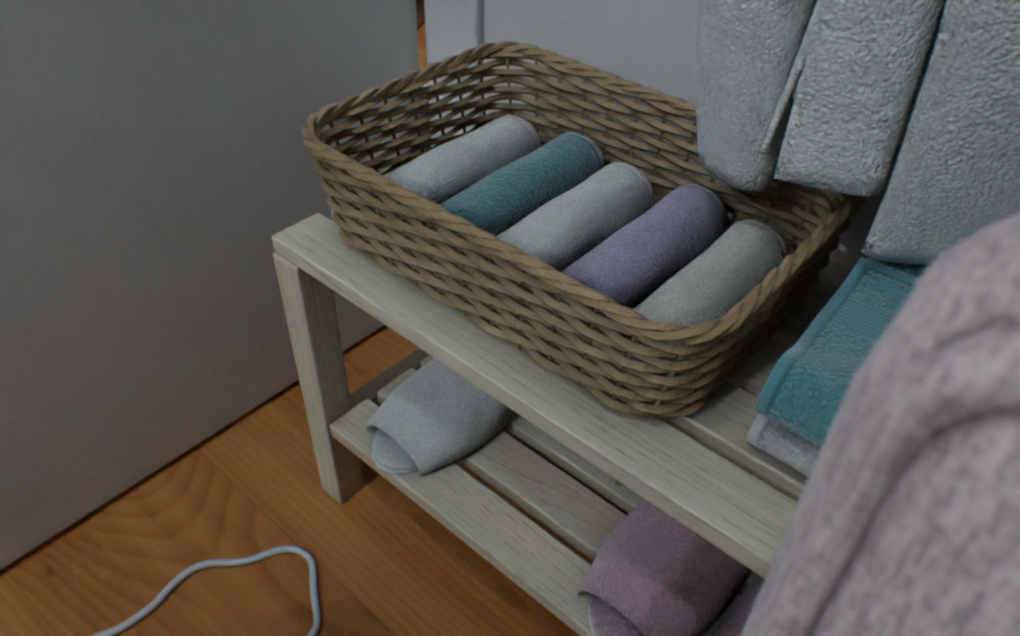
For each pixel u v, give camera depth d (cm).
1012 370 5.9
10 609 69.4
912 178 41.1
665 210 55.3
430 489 65.9
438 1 75.6
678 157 67.4
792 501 43.1
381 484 80.7
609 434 46.3
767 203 63.8
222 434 85.0
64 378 67.5
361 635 68.7
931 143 39.5
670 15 61.4
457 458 67.5
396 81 60.6
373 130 60.6
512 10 71.6
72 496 73.7
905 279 46.9
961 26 35.5
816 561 8.3
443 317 53.6
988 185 40.7
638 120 68.3
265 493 79.5
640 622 54.8
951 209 42.0
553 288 43.5
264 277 79.4
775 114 44.5
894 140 41.9
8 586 71.0
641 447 45.6
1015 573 6.4
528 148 64.9
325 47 72.5
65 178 59.9
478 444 68.5
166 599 70.6
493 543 62.2
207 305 75.6
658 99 60.5
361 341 96.7
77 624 68.6
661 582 56.3
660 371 43.0
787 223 57.7
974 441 6.5
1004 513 6.4
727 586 57.3
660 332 40.2
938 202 41.8
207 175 69.1
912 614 7.5
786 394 40.1
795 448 42.9
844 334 44.1
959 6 35.1
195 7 61.6
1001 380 6.0
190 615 69.5
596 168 63.5
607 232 57.1
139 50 59.8
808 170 43.7
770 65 45.2
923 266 47.4
